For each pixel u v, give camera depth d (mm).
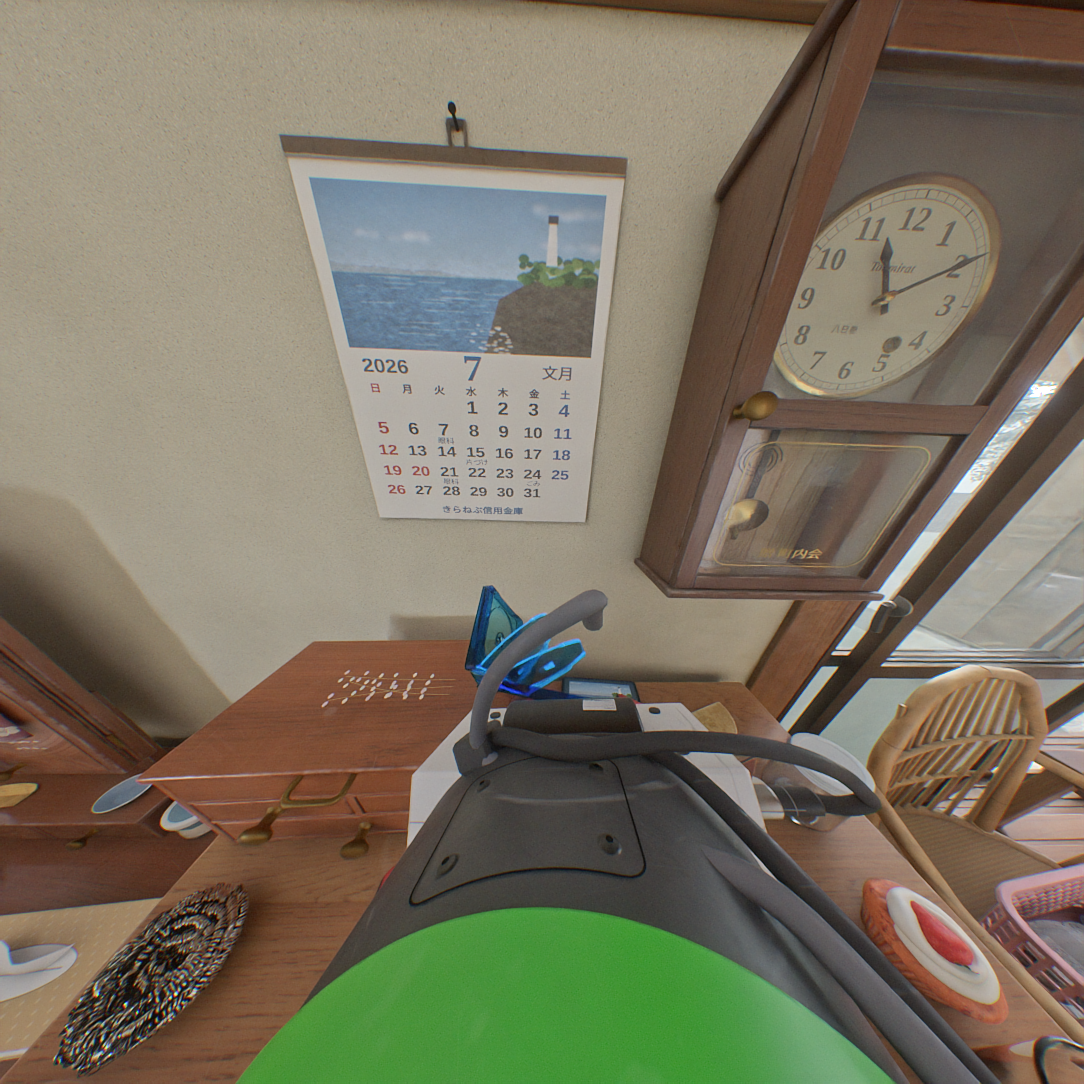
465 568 460
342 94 235
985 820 612
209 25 219
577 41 225
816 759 75
